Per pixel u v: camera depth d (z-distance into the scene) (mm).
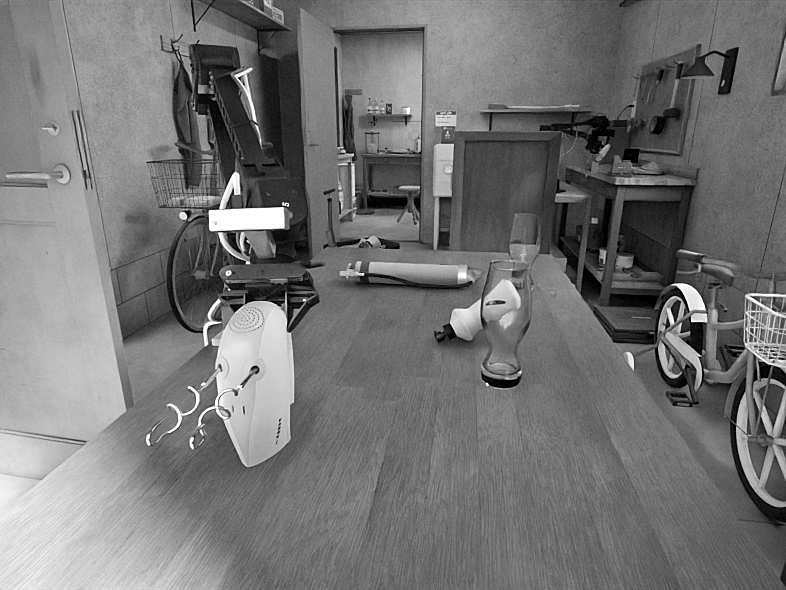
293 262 684
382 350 916
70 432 1524
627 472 587
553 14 4312
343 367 850
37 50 1147
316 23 4142
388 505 535
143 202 2855
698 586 440
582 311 1116
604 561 465
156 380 2273
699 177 2736
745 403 1610
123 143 2665
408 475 582
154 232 2970
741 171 2326
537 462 605
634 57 3891
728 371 1705
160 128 2983
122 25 2617
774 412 2001
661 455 618
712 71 2644
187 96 3108
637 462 605
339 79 7123
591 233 3834
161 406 729
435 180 4546
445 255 1627
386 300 1190
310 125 4135
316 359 880
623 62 4160
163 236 3062
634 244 3689
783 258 1997
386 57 7099
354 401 742
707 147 2661
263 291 665
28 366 1477
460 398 751
